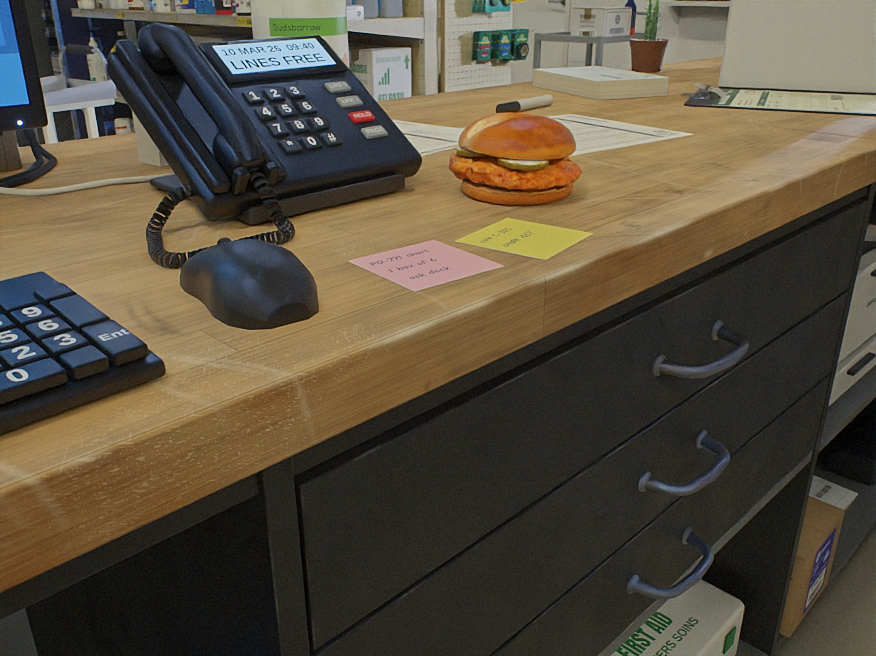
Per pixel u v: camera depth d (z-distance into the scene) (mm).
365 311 464
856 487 1765
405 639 553
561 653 741
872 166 928
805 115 1144
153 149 829
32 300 408
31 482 308
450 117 1133
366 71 2994
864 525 1641
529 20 6463
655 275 623
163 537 388
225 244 474
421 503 523
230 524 466
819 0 1334
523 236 598
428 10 3021
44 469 313
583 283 551
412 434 496
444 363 467
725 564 1337
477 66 3254
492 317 488
